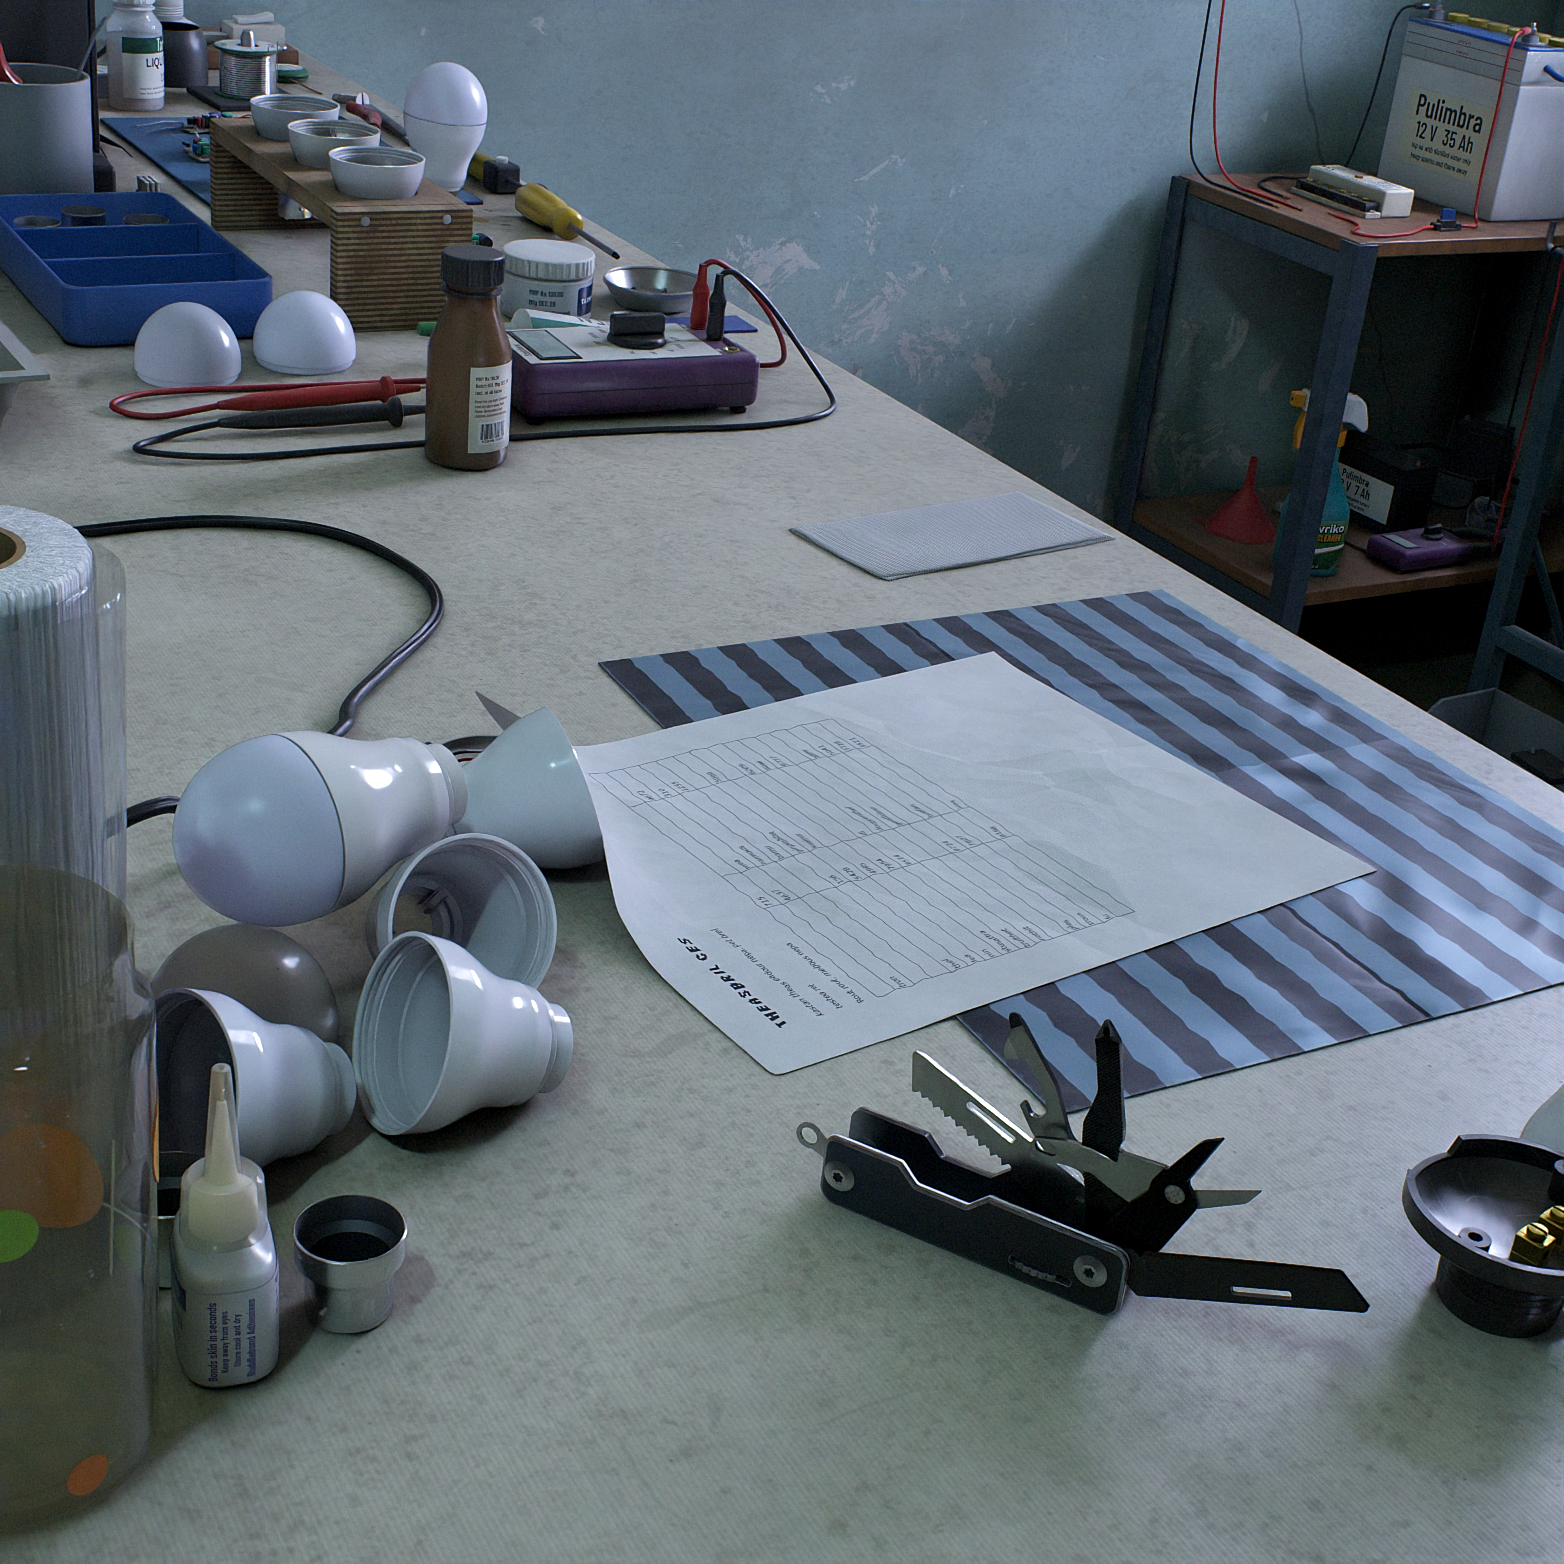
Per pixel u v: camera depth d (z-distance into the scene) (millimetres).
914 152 2627
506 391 1145
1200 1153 578
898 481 1202
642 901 769
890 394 2756
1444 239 2587
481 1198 624
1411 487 2906
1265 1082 714
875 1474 543
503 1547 512
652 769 868
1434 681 3043
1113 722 948
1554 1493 560
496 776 763
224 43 1910
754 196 2551
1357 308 2560
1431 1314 618
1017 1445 557
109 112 1841
